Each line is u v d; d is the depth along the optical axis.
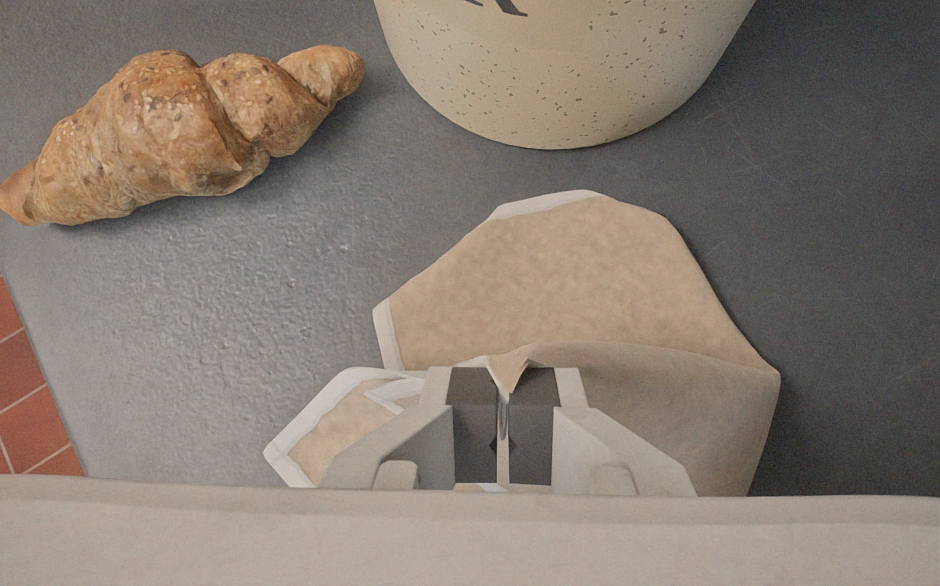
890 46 0.243
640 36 0.166
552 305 0.219
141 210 0.240
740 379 0.165
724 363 0.166
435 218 0.233
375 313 0.215
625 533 0.056
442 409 0.095
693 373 0.149
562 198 0.227
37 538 0.057
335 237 0.233
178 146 0.204
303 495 0.064
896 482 0.198
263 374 0.219
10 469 1.108
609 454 0.082
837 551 0.053
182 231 0.236
